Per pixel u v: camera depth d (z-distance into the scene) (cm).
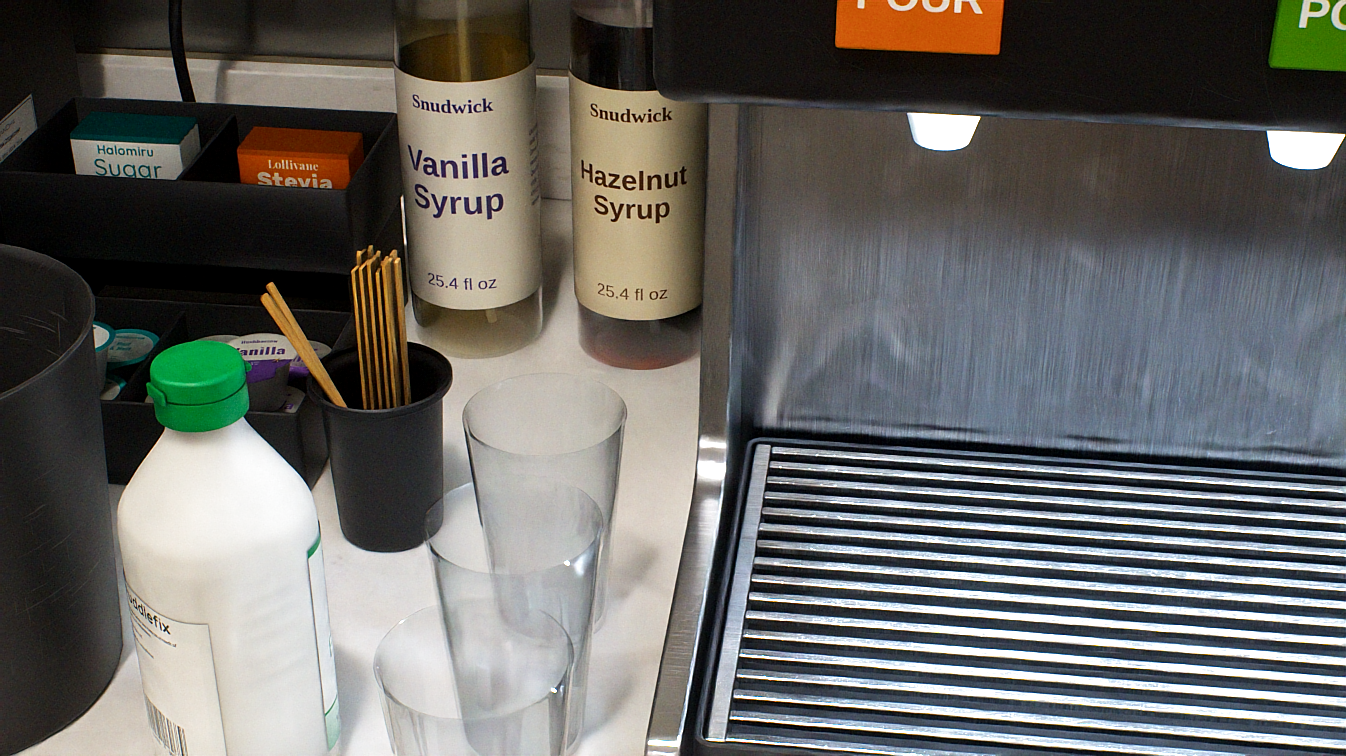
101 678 82.7
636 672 84.6
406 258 120.0
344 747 80.3
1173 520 89.3
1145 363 86.3
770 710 78.2
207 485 70.2
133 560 71.8
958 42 58.5
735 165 79.7
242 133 110.9
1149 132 80.9
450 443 101.1
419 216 105.0
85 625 80.4
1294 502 85.8
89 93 128.1
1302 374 85.5
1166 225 82.9
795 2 59.0
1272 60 57.5
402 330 89.5
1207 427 87.5
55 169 109.3
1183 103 58.9
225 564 70.4
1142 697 78.9
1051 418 88.3
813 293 86.7
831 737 76.8
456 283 105.9
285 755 75.9
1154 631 77.8
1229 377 86.1
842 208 84.4
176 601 71.0
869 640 77.1
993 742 71.9
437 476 92.0
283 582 72.3
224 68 126.3
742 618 78.4
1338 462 87.5
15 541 75.1
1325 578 86.1
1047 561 81.9
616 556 92.2
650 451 100.4
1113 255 83.9
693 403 104.7
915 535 83.5
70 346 82.3
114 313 105.0
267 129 108.9
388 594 89.6
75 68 118.2
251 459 71.2
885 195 83.9
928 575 81.0
